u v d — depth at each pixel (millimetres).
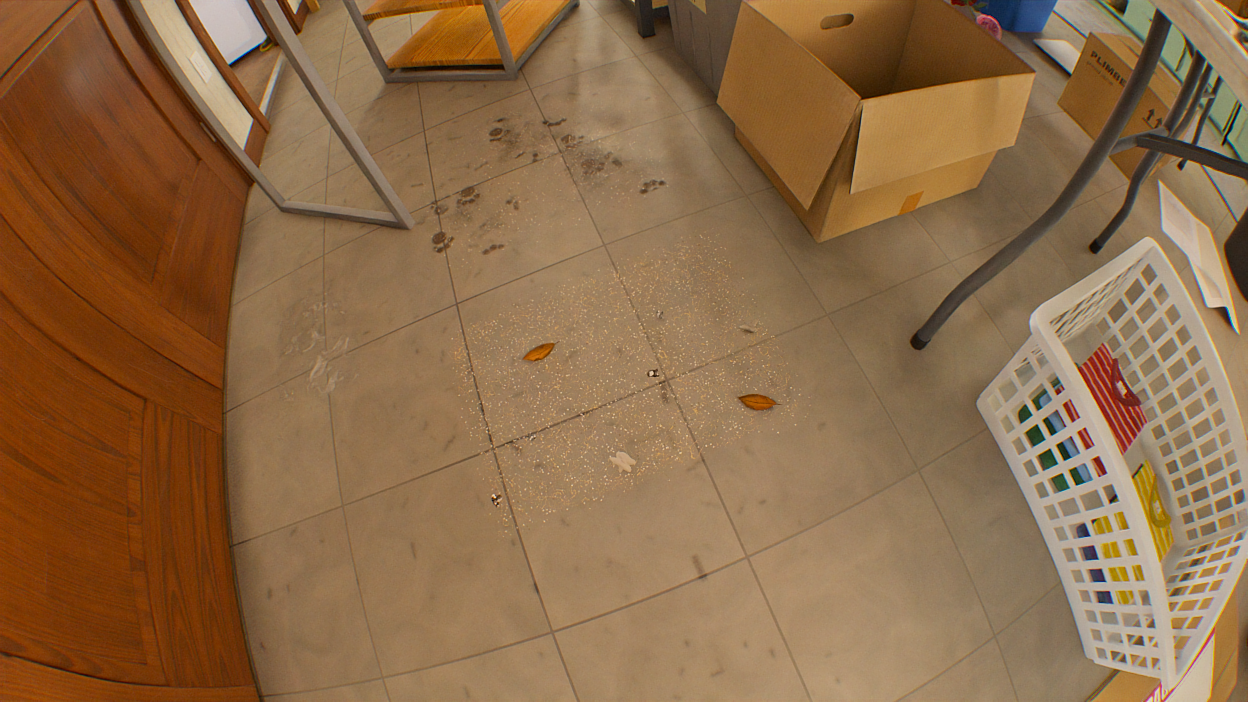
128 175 653
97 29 416
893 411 738
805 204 782
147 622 448
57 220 420
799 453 729
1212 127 1022
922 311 807
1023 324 772
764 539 681
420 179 1086
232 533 754
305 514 761
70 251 464
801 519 687
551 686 618
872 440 723
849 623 613
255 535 750
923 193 860
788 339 812
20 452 279
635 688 609
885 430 727
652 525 708
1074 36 1266
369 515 752
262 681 626
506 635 656
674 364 814
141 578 481
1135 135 408
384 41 1489
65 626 251
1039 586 580
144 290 695
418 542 727
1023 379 726
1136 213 856
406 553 720
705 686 601
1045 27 1276
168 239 799
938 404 733
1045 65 1141
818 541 670
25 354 328
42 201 366
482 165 1077
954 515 655
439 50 1256
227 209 1059
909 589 620
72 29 310
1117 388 598
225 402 884
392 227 1027
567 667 629
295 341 926
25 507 259
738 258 890
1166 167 926
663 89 1132
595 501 732
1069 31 1283
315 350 909
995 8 1201
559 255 935
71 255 468
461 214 1015
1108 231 751
